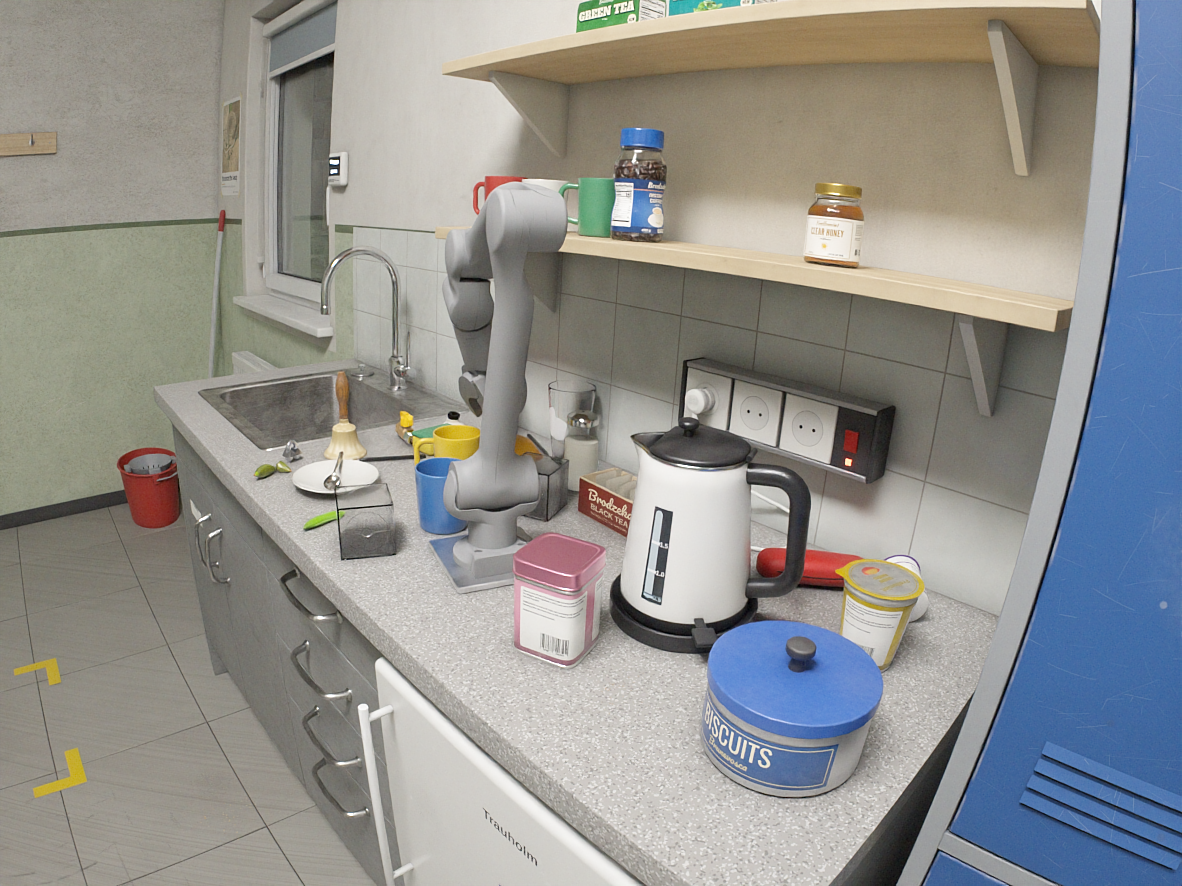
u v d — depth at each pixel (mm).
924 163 840
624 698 687
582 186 1082
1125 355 359
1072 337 381
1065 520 399
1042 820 422
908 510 930
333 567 891
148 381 2938
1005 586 840
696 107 1077
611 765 593
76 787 1387
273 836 1400
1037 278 764
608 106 1208
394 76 1704
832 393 968
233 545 1388
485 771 662
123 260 2726
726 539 754
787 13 710
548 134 1260
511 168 1423
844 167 922
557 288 1369
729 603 776
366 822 1113
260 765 1609
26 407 2543
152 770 1510
